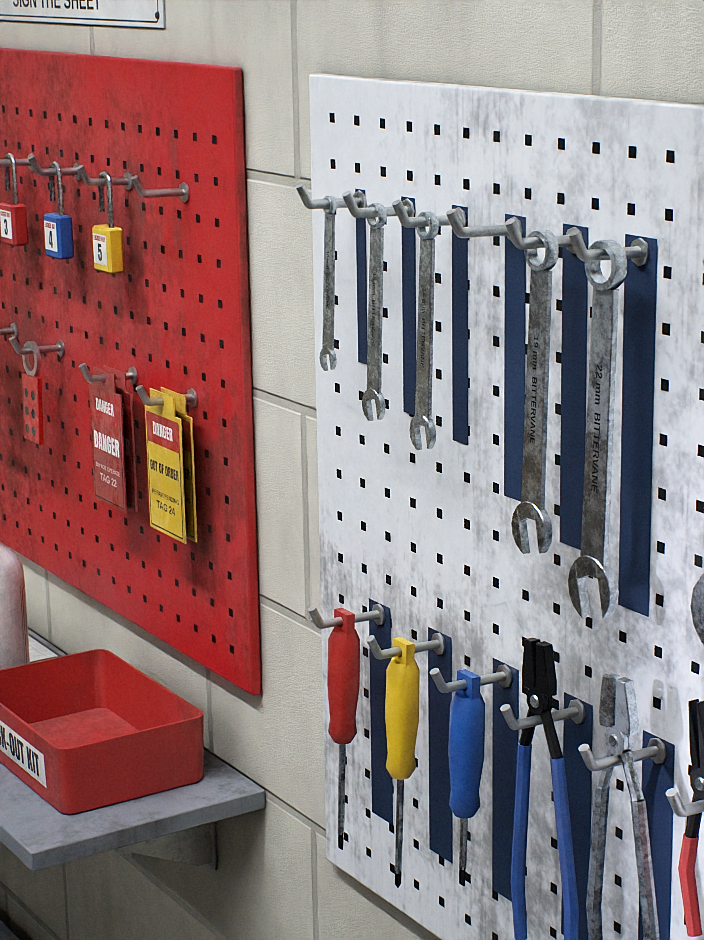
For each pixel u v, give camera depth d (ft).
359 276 5.334
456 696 4.965
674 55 4.207
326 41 5.371
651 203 4.283
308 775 6.107
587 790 4.809
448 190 4.923
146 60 6.224
